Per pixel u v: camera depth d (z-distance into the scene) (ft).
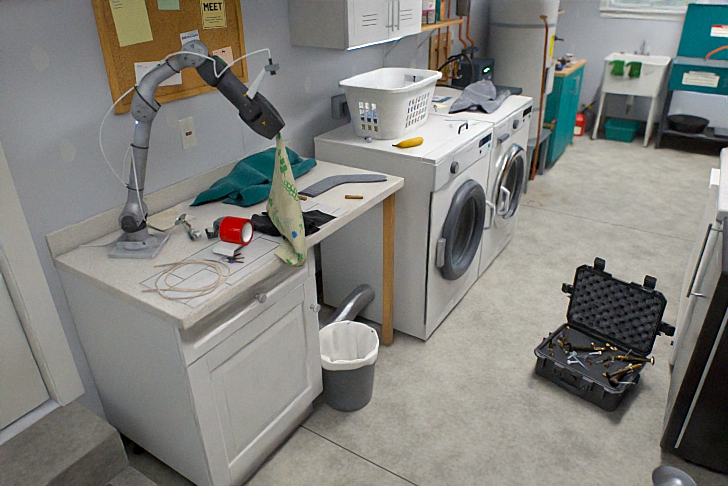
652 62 18.164
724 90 16.095
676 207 13.541
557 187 14.852
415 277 8.302
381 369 8.216
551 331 9.002
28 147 5.026
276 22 7.462
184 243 5.709
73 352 5.972
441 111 9.700
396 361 8.379
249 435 5.918
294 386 6.484
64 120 5.262
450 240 8.119
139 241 5.509
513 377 8.007
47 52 4.960
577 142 18.632
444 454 6.751
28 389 5.773
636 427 7.075
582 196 14.253
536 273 10.711
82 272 5.193
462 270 8.985
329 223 6.108
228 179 6.884
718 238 6.528
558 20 19.587
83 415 5.857
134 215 5.299
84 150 5.520
